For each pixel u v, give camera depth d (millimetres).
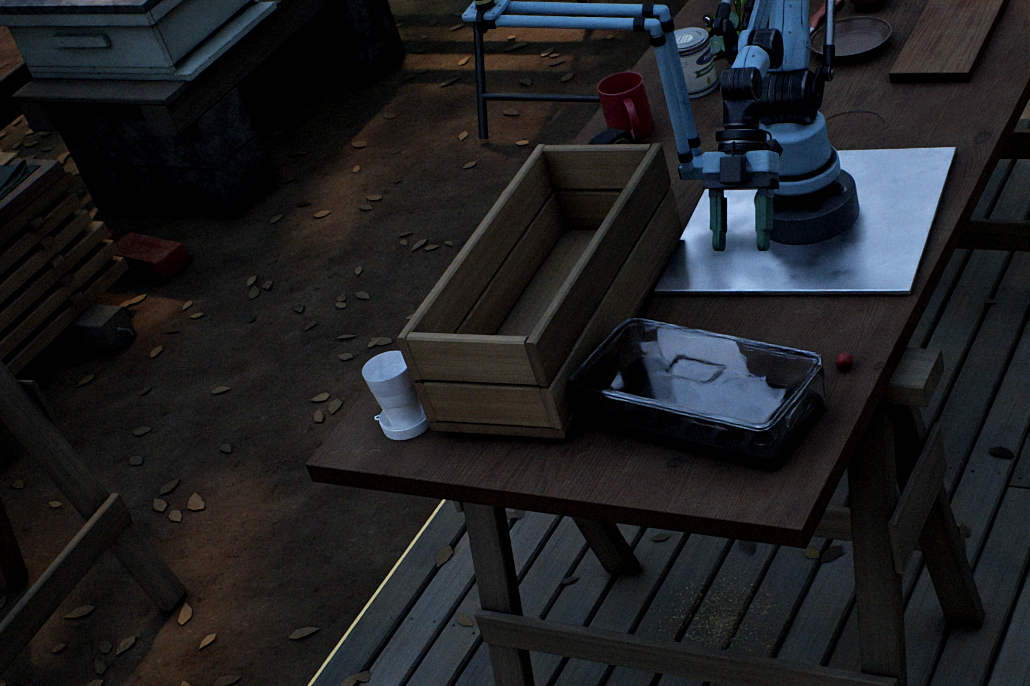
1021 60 2909
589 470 2277
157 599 3425
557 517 3437
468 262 2430
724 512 2155
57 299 4206
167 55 4436
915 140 2773
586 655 2803
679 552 3298
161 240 4563
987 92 2848
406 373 2367
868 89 2938
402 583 3371
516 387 2282
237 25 4632
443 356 2284
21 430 3196
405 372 2364
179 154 4633
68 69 4602
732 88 2293
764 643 3044
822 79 2513
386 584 3378
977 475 3278
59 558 3209
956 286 3777
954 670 2906
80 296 4258
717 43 3150
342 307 4225
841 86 2966
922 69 2915
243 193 4715
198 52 4540
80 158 4805
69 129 4742
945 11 3066
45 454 3232
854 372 2326
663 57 2523
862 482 2440
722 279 2550
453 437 2396
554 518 3433
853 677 2575
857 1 3152
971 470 3291
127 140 4678
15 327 4104
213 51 4525
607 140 2841
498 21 2529
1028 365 3508
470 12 2544
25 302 4115
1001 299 3703
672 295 2564
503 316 2536
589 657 2804
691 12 3323
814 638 3030
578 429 2352
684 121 2639
